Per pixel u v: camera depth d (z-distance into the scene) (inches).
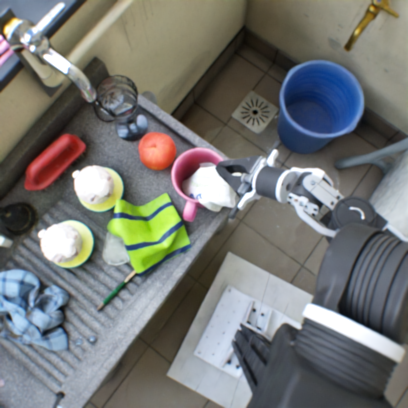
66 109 35.64
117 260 34.60
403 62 50.23
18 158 34.21
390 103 58.66
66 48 32.28
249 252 62.09
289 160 65.33
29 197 35.85
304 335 15.09
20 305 32.81
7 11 23.99
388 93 57.14
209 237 34.54
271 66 69.04
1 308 32.34
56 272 34.46
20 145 34.44
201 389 40.54
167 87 55.01
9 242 34.35
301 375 12.79
